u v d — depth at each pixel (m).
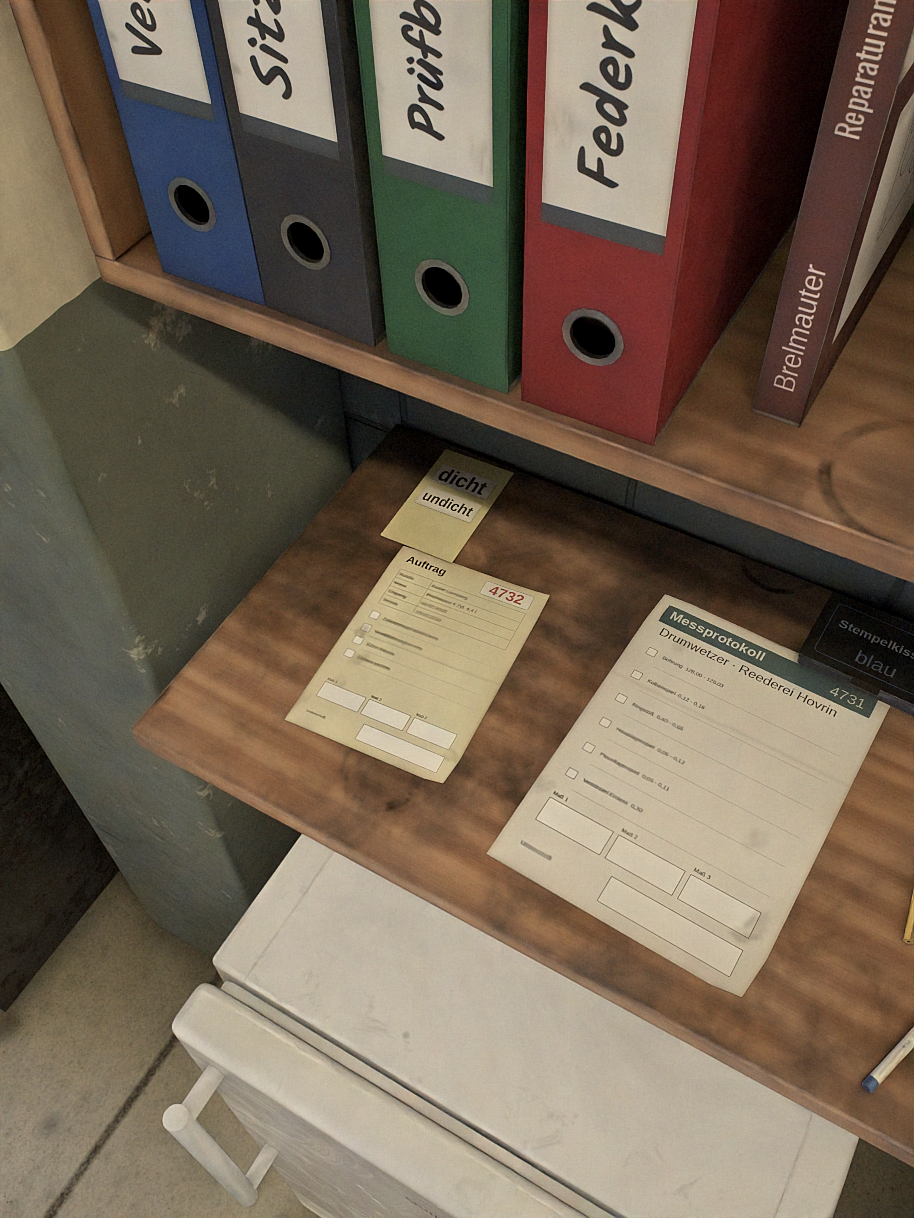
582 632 0.961
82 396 0.810
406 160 0.510
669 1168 0.864
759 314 0.622
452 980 0.959
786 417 0.564
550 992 0.950
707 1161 0.866
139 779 1.282
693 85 0.416
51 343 0.763
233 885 1.408
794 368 0.540
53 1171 1.645
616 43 0.419
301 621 0.977
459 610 0.979
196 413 0.939
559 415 0.576
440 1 0.444
